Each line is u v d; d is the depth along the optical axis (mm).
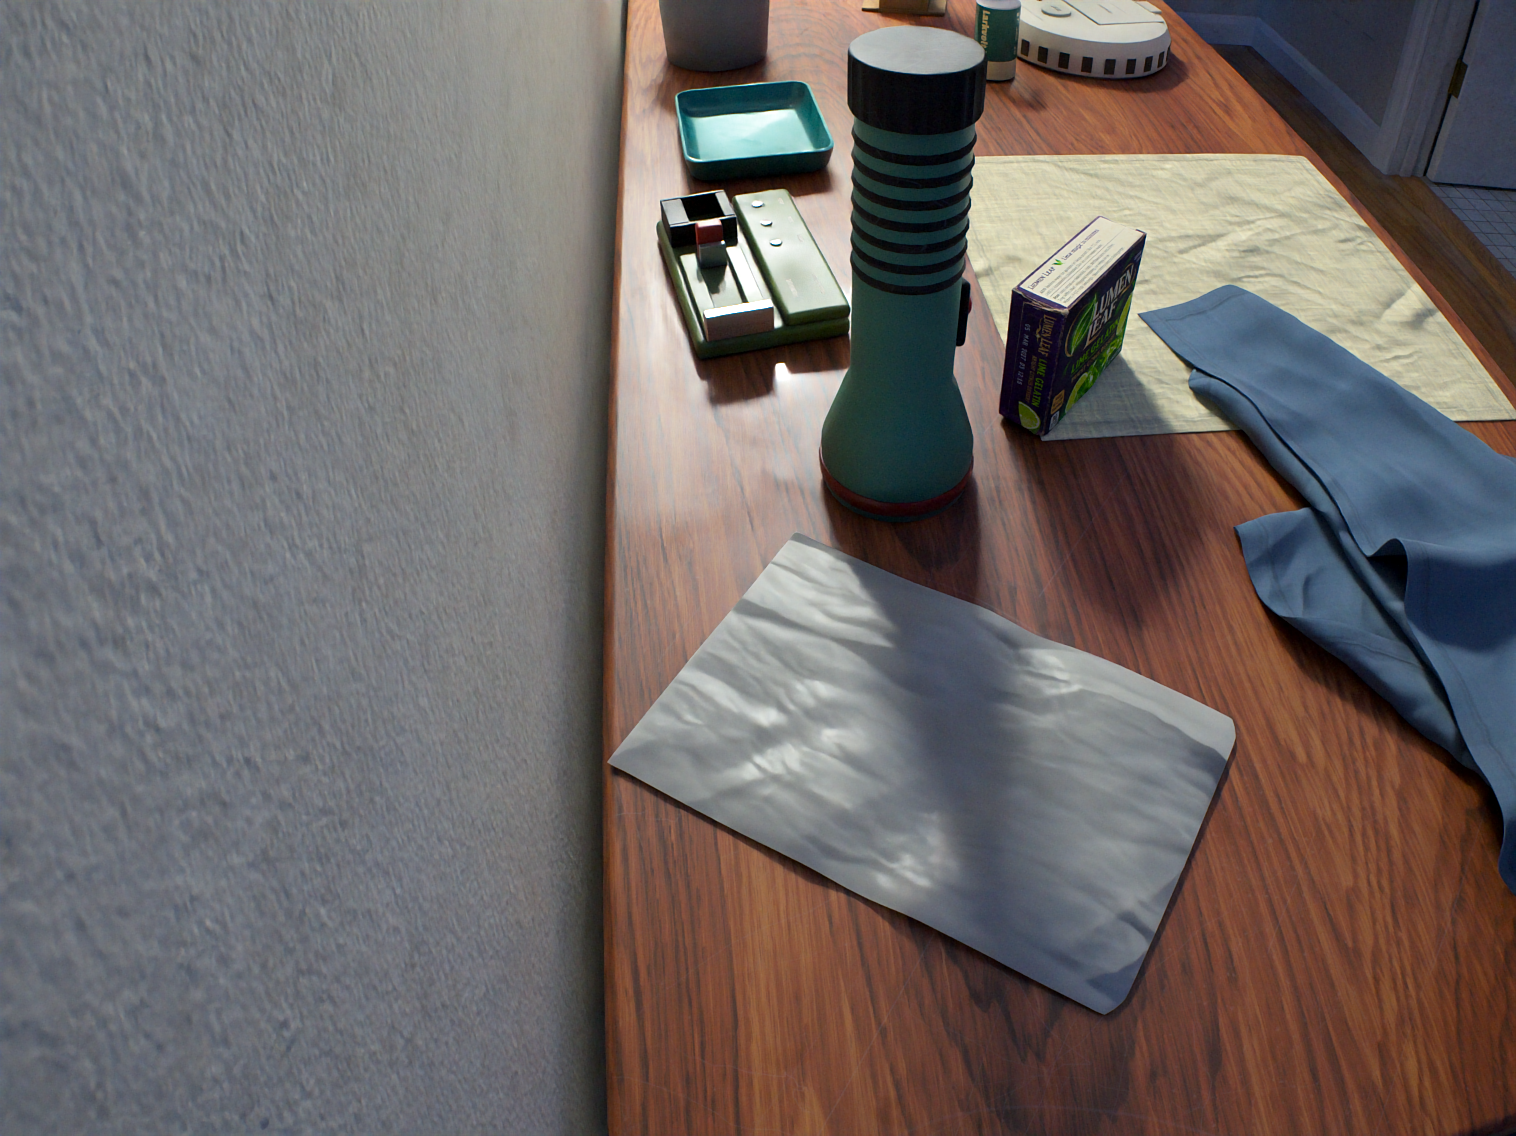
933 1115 307
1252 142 713
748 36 779
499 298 353
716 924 353
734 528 472
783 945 347
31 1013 84
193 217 134
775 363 547
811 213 644
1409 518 455
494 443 331
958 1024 327
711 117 731
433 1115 198
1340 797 372
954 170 361
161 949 111
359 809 185
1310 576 441
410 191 247
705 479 493
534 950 315
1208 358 537
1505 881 330
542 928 331
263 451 157
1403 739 386
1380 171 2307
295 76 171
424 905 215
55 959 90
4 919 83
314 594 174
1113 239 486
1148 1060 314
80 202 105
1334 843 359
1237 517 467
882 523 471
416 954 205
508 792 307
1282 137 720
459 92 302
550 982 332
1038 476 488
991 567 453
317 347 182
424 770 227
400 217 238
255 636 149
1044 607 438
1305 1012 319
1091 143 705
